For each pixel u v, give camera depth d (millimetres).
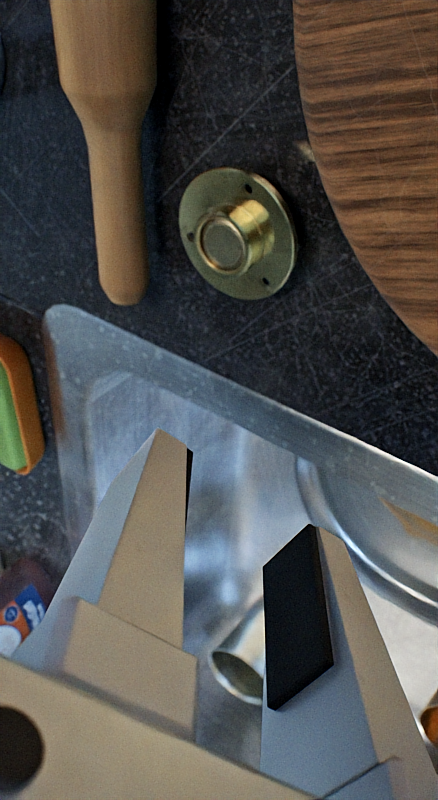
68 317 400
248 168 282
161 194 315
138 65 256
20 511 578
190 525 670
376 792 89
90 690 70
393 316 280
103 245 307
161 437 126
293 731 112
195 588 757
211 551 746
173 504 111
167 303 350
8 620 580
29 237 384
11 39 317
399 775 89
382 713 103
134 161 286
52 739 54
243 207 269
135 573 92
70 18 243
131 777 55
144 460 117
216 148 286
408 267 225
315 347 311
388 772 89
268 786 63
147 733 59
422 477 314
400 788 87
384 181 215
